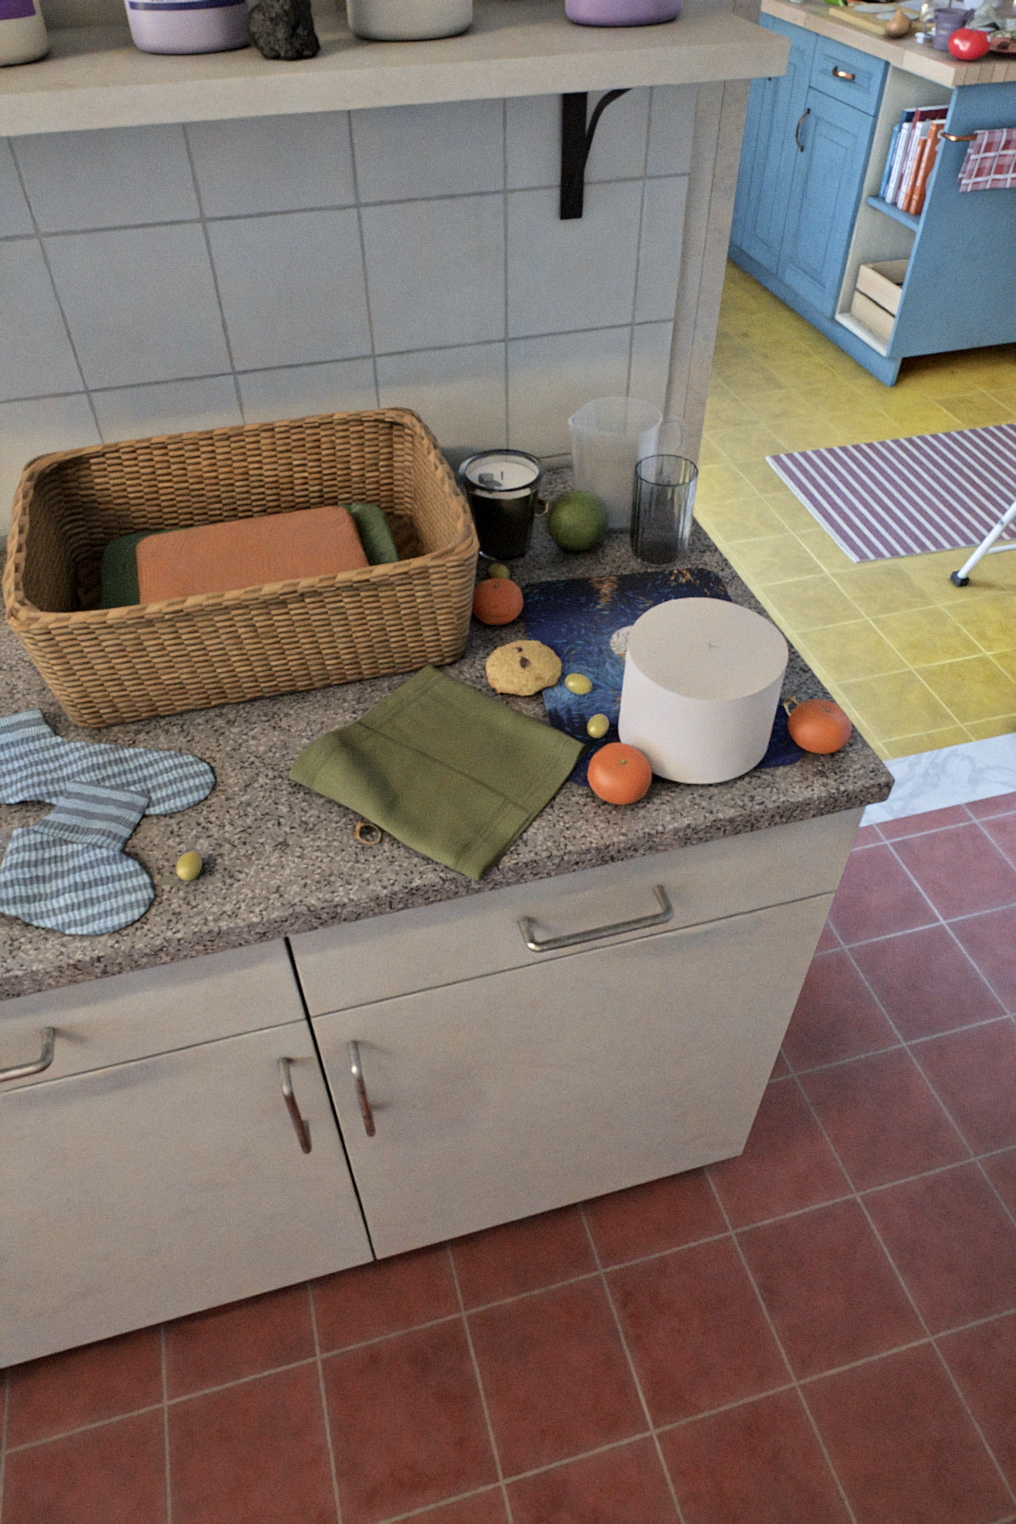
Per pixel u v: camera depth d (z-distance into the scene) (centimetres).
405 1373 134.3
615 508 118.2
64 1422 130.7
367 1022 94.5
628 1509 123.7
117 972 76.8
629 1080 117.9
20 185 91.3
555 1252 144.9
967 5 316.2
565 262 109.1
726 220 111.3
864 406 328.7
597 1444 128.5
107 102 70.2
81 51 77.8
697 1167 153.4
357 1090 95.6
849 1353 135.5
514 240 106.1
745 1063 123.3
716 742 82.7
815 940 106.9
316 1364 135.1
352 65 73.6
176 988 83.3
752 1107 133.4
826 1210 148.7
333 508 107.0
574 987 100.2
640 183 105.6
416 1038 98.8
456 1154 119.0
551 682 94.4
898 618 249.0
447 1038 100.4
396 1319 138.9
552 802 85.4
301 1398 132.3
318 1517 123.4
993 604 252.7
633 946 98.0
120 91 70.0
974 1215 148.0
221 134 92.7
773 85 359.2
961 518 279.8
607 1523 122.8
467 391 116.1
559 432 122.9
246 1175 108.6
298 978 90.4
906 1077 163.4
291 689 94.7
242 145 93.8
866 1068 164.6
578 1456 127.6
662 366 120.5
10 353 100.5
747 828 86.1
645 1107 124.3
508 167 101.1
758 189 382.5
